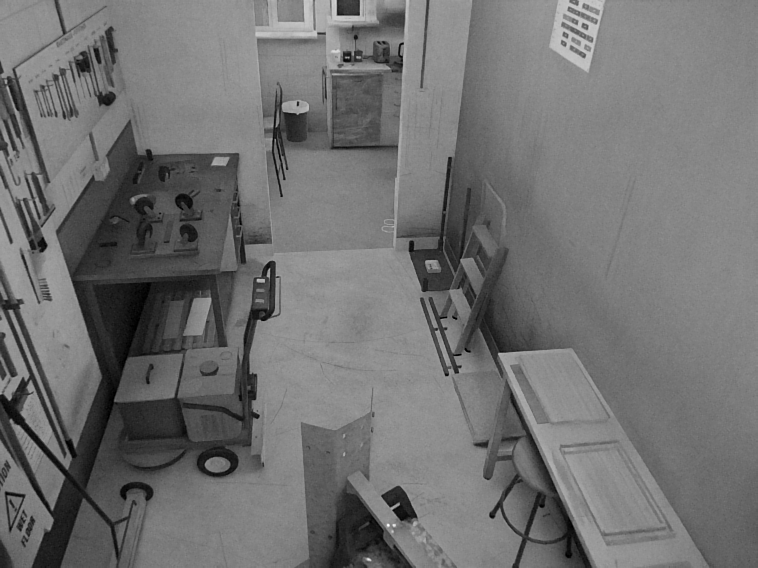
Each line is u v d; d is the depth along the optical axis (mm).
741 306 1585
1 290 2073
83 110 2974
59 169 2637
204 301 3753
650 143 1956
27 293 2267
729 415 1651
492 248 3414
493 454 2835
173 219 3226
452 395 3428
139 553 2562
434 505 2809
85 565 2510
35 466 2223
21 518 2016
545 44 2724
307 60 6576
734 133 1580
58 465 2208
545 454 2094
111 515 2711
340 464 1813
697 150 1729
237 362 2874
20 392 2173
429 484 2908
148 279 2879
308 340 3804
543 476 2332
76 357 2719
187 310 3671
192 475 2908
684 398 1845
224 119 3992
